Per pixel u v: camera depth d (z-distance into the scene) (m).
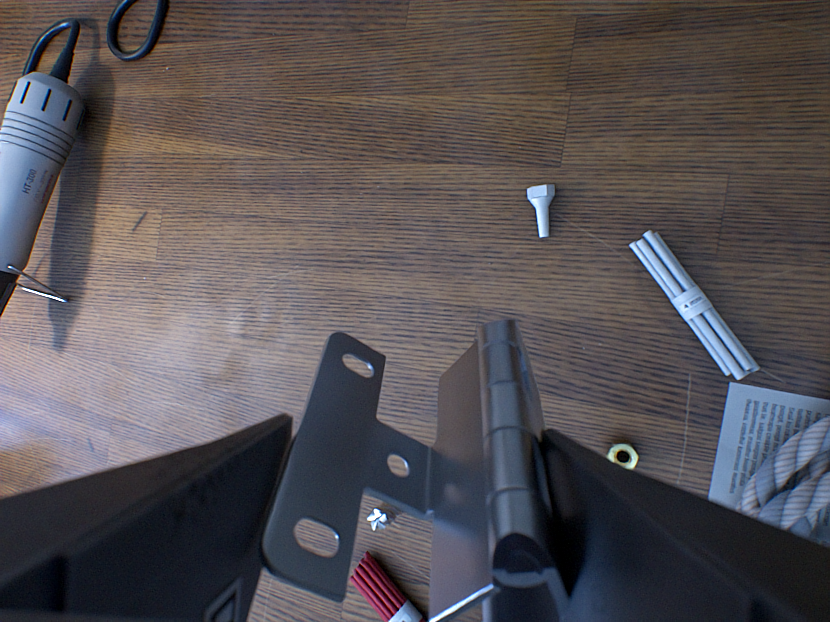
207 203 0.370
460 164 0.303
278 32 0.352
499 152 0.294
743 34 0.252
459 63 0.305
